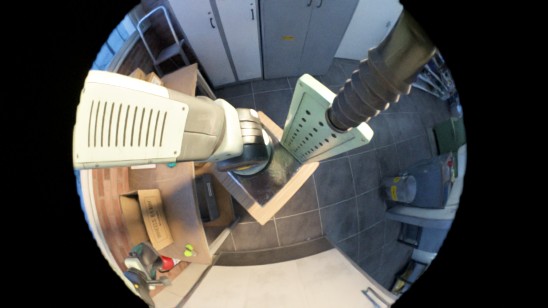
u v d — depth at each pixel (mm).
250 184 397
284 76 1562
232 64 1201
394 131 1431
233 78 1422
